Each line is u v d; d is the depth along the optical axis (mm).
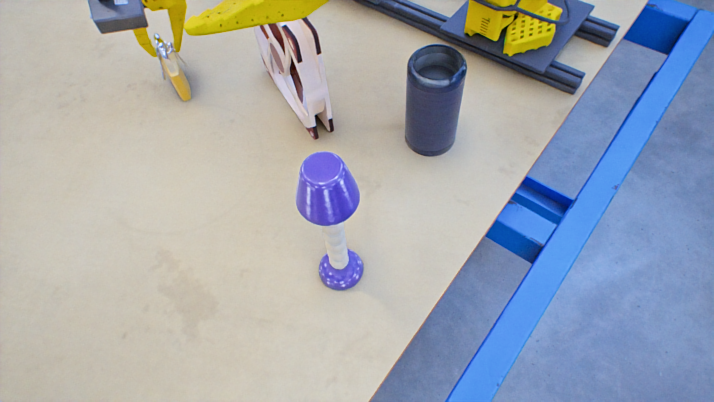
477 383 532
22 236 493
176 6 518
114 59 628
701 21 814
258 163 524
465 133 529
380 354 408
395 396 1209
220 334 426
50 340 433
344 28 634
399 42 614
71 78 614
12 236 493
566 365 1224
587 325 1274
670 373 1200
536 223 633
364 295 437
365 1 649
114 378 412
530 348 1251
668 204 1449
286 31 423
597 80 1731
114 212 502
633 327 1264
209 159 531
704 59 1752
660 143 1569
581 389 1192
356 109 558
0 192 524
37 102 594
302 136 541
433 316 1311
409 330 418
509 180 493
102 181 524
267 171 518
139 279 459
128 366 416
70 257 476
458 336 1278
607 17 614
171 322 435
